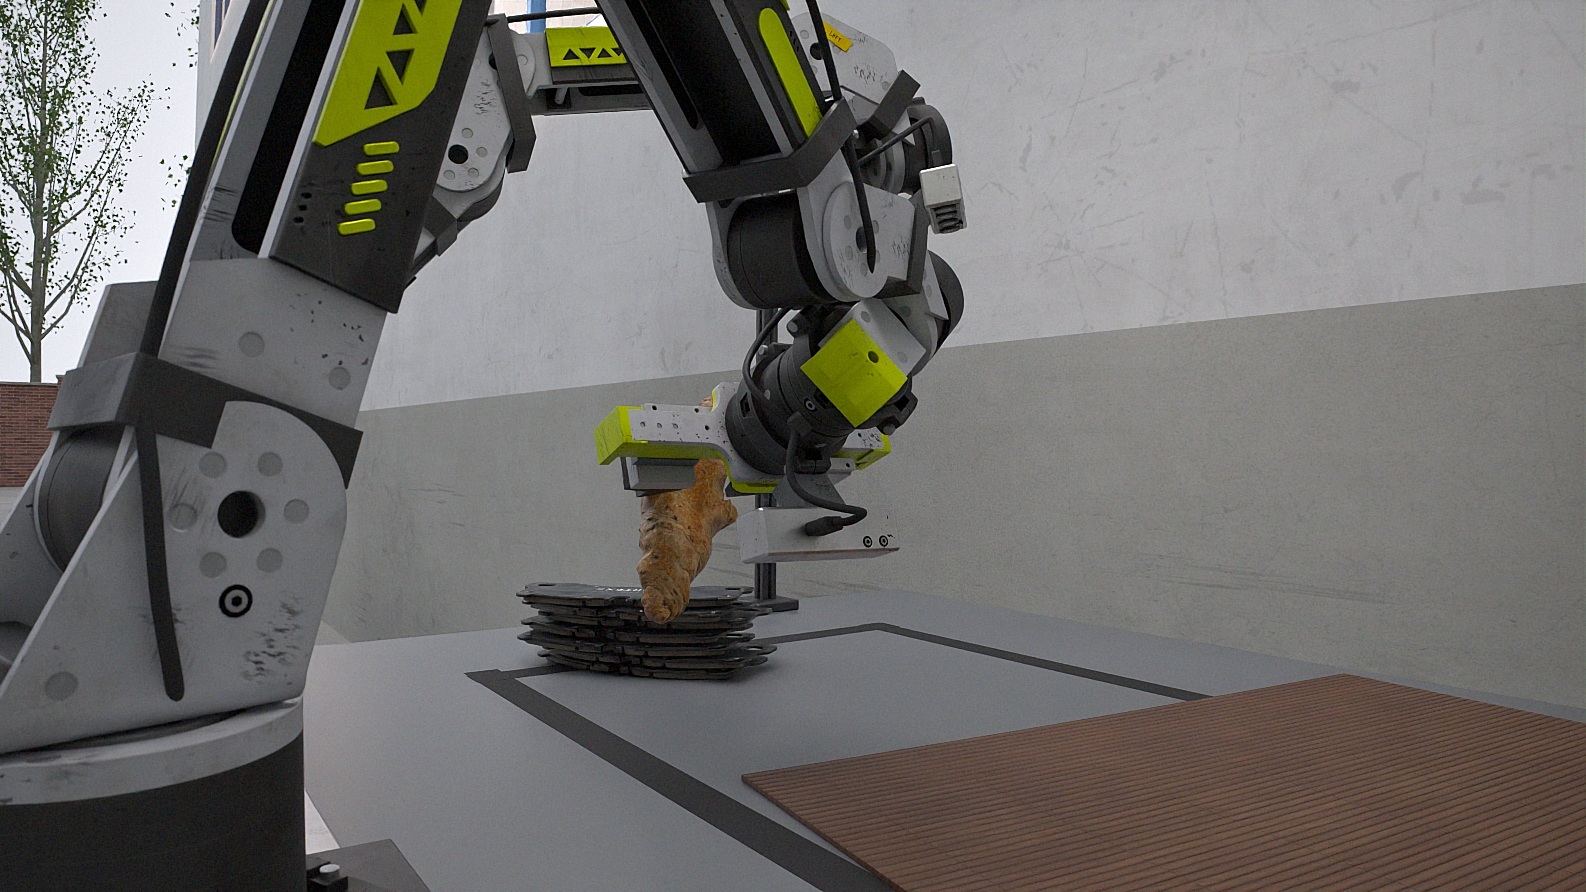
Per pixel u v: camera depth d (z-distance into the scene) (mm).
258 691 246
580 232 2748
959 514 1568
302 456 254
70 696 212
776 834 504
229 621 239
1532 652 933
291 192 254
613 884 444
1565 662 910
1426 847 471
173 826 217
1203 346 1225
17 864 201
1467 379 982
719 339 2152
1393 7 1035
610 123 2598
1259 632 1164
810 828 511
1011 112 1480
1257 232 1167
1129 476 1314
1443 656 999
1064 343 1401
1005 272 1491
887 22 1707
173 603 229
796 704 763
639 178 2461
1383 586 1049
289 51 306
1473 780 567
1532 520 934
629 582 2499
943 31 1596
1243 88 1179
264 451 246
